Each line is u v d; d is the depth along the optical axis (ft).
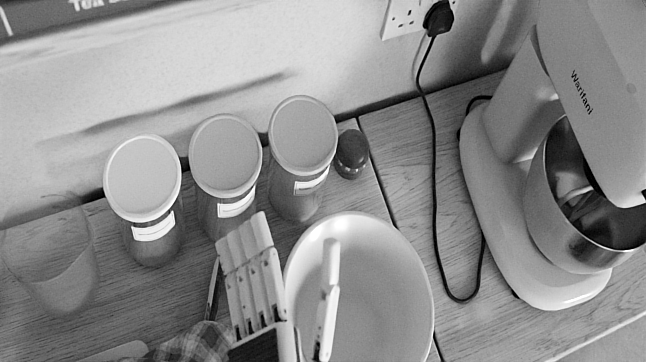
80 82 2.672
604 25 2.694
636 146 2.532
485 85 3.962
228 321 3.102
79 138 2.942
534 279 3.307
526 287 3.298
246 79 3.124
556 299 3.295
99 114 2.873
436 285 3.346
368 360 3.102
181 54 2.798
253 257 1.923
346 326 3.157
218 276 2.990
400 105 3.800
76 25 1.489
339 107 3.685
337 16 3.046
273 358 1.777
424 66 3.730
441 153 3.700
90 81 2.692
